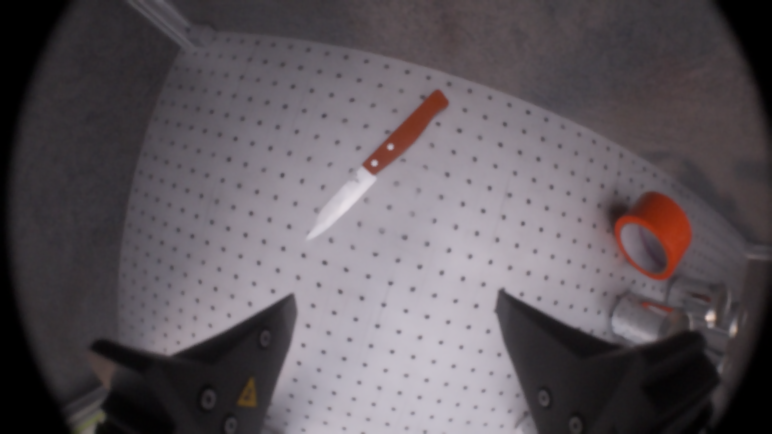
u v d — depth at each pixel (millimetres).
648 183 333
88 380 234
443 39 267
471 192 334
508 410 336
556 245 333
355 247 345
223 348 74
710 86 132
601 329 331
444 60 307
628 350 52
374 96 335
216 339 79
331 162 337
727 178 225
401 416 331
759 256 273
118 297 333
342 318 332
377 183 334
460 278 345
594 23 164
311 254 333
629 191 333
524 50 238
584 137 334
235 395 72
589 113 296
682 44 121
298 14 276
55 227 192
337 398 331
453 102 335
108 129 259
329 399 331
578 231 333
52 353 159
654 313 252
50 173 171
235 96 343
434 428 330
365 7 245
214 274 333
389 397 331
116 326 327
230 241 334
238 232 334
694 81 145
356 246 333
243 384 77
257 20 299
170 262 333
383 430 330
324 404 331
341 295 333
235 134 335
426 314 344
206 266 333
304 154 335
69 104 175
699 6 73
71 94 173
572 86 261
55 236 193
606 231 333
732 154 178
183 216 334
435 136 334
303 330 332
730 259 331
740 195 227
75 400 178
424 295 332
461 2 204
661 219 246
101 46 190
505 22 210
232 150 335
